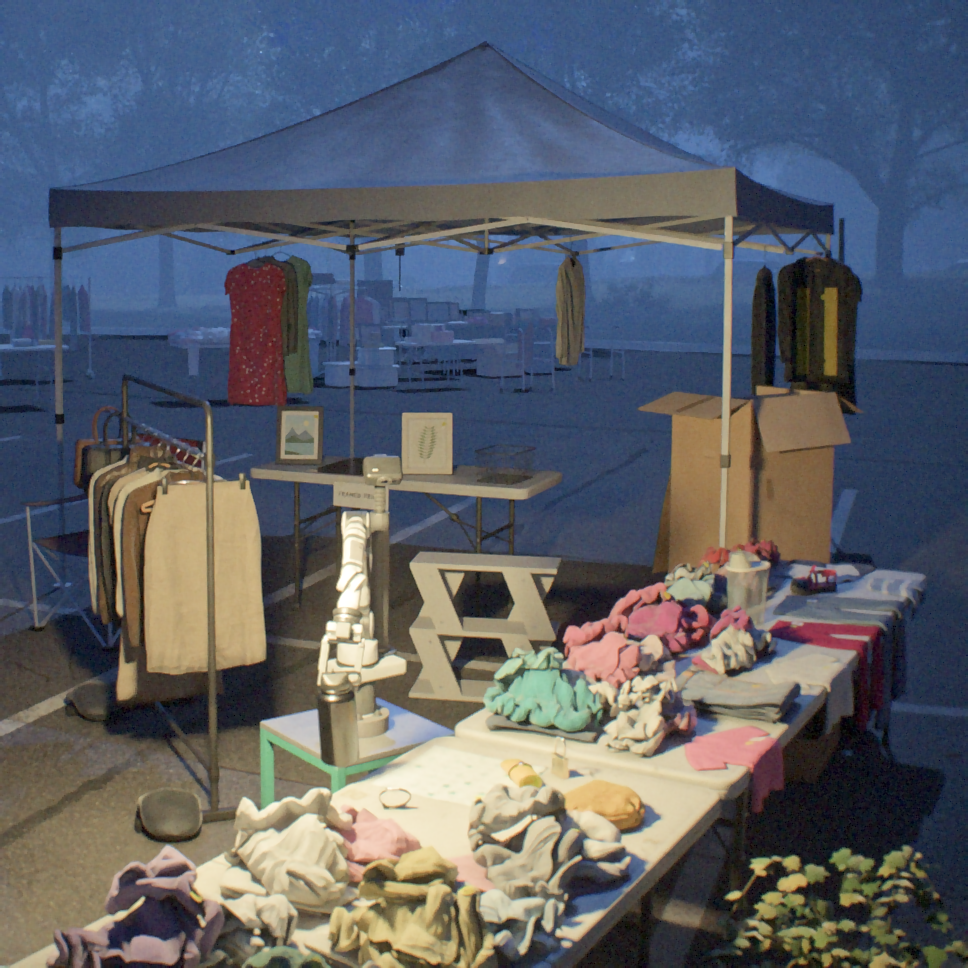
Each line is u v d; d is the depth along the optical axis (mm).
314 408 7176
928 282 36026
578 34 39435
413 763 3163
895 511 9528
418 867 2265
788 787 4462
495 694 3453
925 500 9946
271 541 8729
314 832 2468
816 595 4721
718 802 2903
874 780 4483
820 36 34215
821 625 4301
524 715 3333
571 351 7967
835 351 8292
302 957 1951
